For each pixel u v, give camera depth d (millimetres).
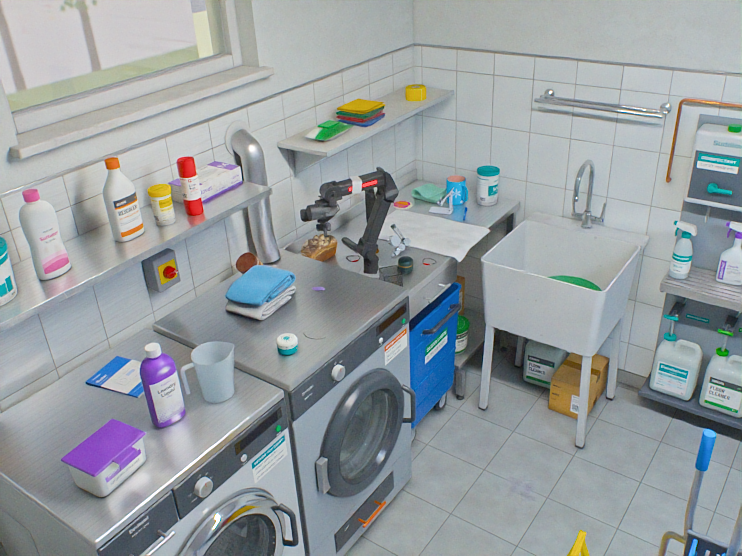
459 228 3274
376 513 2802
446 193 3532
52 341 2259
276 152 2895
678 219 3114
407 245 3103
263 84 2744
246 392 2142
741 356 3109
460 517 2943
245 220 2848
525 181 3480
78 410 2105
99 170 2240
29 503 1852
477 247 3825
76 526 1720
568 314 2949
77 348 2344
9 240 2055
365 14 3151
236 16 2661
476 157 3586
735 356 3110
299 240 3132
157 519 1829
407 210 3487
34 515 1873
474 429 3403
